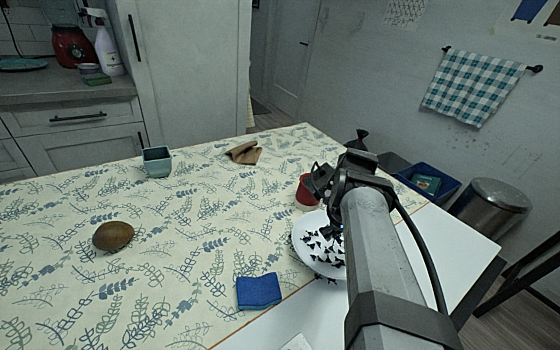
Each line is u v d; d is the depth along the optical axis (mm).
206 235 671
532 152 1341
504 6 1286
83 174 813
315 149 1137
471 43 1438
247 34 1228
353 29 2062
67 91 938
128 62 1075
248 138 1147
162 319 492
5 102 860
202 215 728
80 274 546
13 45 1198
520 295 1471
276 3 2898
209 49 1178
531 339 1267
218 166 938
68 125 1036
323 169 456
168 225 684
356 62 2120
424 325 137
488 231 1376
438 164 1771
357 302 153
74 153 1117
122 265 574
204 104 1328
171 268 582
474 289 637
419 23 1636
